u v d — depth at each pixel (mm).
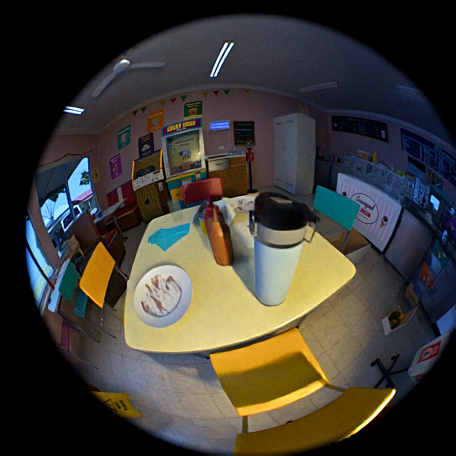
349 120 1966
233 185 2698
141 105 881
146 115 1201
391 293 746
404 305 506
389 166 1599
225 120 2086
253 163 3064
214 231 342
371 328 567
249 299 320
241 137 2551
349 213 670
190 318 267
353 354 446
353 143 2415
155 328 220
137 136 1442
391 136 962
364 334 556
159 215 2294
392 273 951
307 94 1687
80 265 379
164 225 646
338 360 462
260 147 2864
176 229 590
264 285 241
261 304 306
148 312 246
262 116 2335
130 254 1492
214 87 1410
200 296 324
